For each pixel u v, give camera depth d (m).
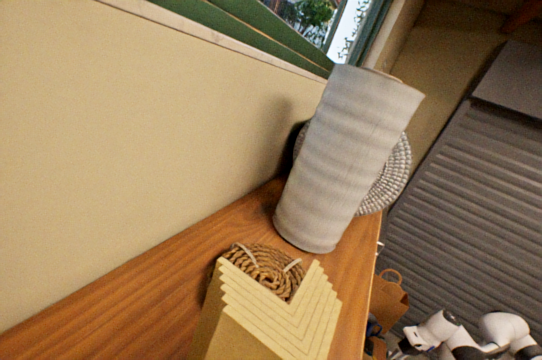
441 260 2.174
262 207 0.504
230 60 0.287
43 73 0.148
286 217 0.423
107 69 0.178
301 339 0.111
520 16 1.397
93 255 0.249
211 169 0.365
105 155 0.208
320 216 0.389
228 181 0.432
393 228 2.290
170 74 0.226
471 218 1.995
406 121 0.335
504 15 1.639
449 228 2.079
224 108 0.321
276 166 0.626
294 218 0.409
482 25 1.700
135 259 0.300
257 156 0.490
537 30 1.590
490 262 2.008
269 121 0.460
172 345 0.233
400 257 2.326
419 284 2.308
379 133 0.326
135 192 0.257
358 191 0.373
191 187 0.342
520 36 1.632
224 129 0.344
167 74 0.223
